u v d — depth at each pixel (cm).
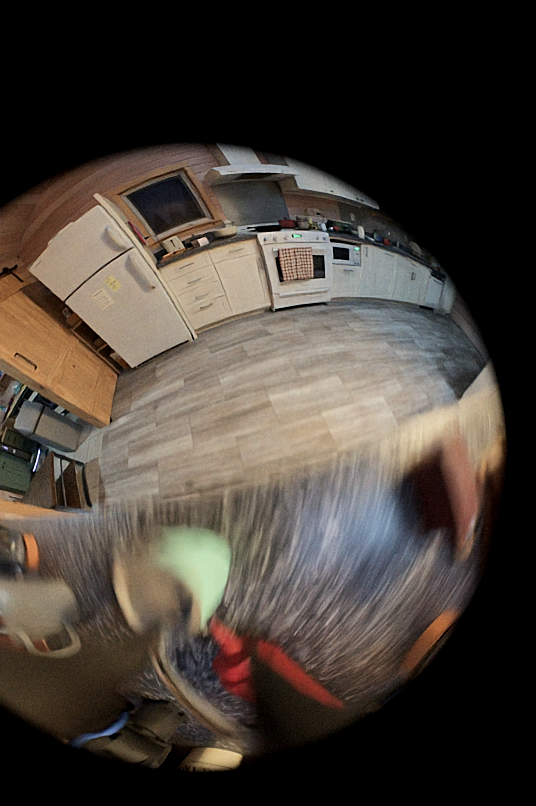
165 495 121.7
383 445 9.8
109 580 16.6
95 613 15.8
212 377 138.5
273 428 105.1
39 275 53.0
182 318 142.5
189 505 15.9
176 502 16.5
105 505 143.1
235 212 54.2
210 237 87.2
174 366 163.3
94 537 19.5
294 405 103.3
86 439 189.0
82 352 148.8
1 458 188.6
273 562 11.5
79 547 20.3
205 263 90.6
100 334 130.5
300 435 96.4
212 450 118.0
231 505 14.4
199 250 76.9
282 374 113.4
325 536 10.4
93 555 18.8
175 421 138.9
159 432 142.1
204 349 154.9
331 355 99.6
